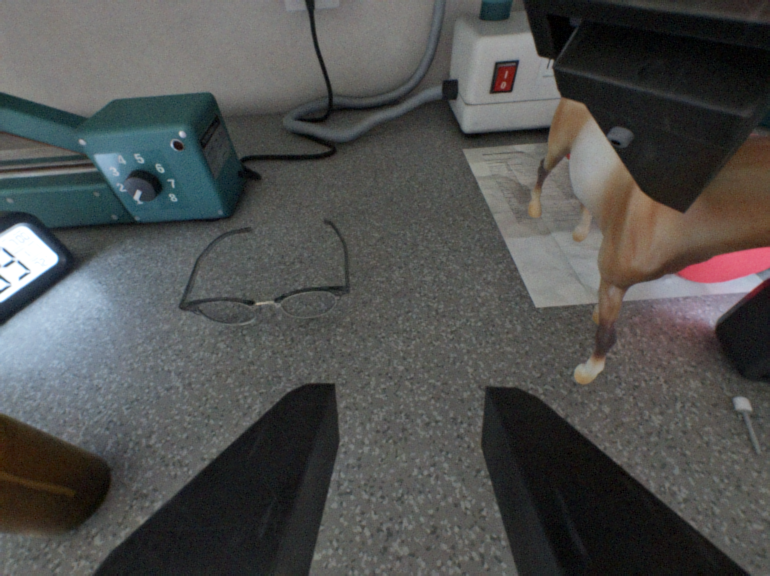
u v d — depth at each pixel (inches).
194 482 3.16
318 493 3.64
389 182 17.77
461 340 11.18
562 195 16.11
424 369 10.57
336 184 17.95
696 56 2.26
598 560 2.41
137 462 9.24
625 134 3.57
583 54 2.65
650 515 2.71
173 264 14.51
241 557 2.51
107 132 12.86
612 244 6.04
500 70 17.13
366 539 7.82
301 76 23.56
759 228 4.17
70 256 14.40
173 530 2.73
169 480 8.90
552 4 2.49
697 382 9.79
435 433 9.28
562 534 2.58
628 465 8.50
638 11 2.15
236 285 13.46
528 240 14.17
